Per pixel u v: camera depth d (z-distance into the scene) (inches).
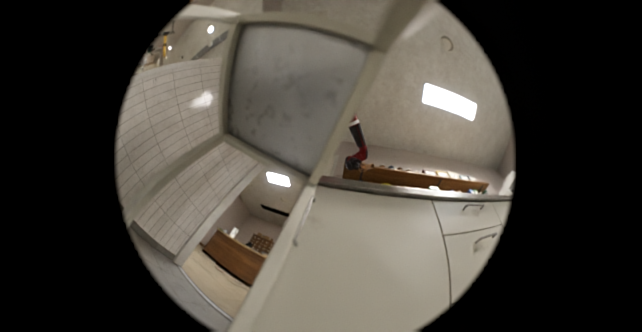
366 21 43.48
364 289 7.26
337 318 5.16
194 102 28.77
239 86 11.25
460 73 36.13
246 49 8.80
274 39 7.91
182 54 76.95
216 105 38.01
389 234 11.77
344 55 7.63
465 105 44.21
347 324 4.51
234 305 20.65
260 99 11.52
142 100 10.83
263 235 174.10
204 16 3.30
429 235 10.24
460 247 7.01
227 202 48.07
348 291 7.33
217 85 35.59
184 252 23.37
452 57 33.55
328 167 106.50
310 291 7.56
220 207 44.08
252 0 41.93
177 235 23.39
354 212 14.94
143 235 10.26
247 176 60.43
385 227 12.62
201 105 31.79
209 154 39.17
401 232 11.64
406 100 62.51
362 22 44.61
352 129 36.85
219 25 56.09
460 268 4.87
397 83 59.29
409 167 62.24
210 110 36.02
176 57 80.25
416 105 61.50
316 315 5.52
